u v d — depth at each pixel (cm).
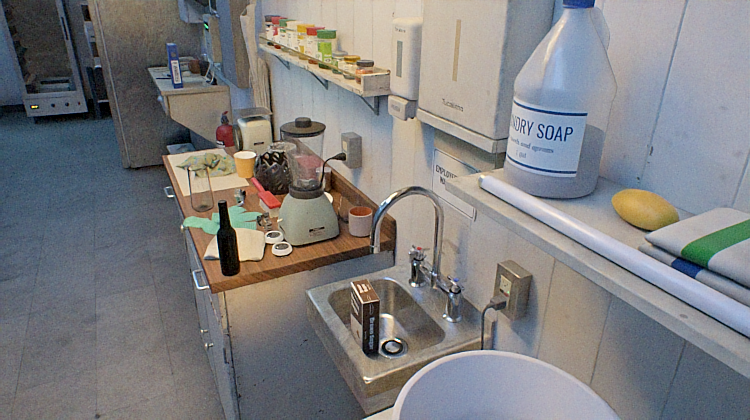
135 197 406.0
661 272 56.3
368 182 178.7
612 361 94.8
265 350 159.6
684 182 76.2
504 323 122.5
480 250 125.8
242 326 152.2
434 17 106.3
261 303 152.2
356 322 138.5
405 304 145.5
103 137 547.7
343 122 189.0
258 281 148.3
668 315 53.3
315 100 211.6
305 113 226.1
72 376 228.0
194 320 265.0
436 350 121.6
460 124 105.0
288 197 161.0
